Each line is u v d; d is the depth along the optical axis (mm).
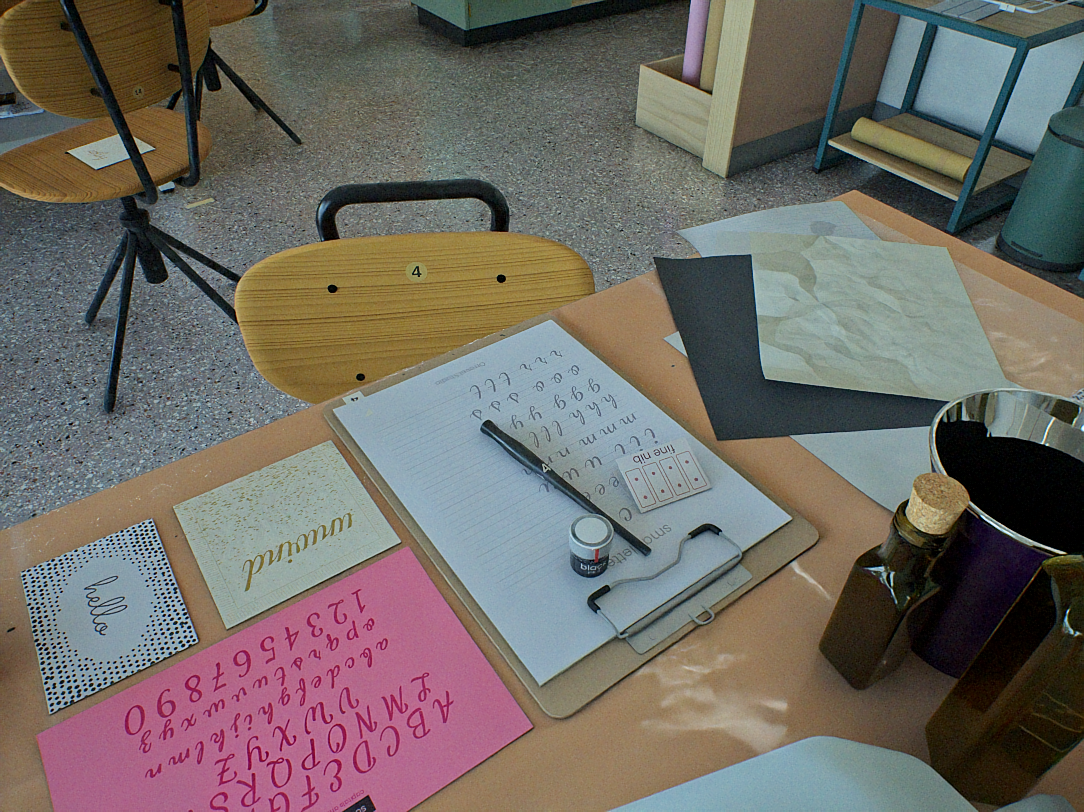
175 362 1936
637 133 2939
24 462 1684
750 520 583
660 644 510
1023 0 2281
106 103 1373
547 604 529
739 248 875
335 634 517
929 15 2189
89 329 2036
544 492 604
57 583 547
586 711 480
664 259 857
